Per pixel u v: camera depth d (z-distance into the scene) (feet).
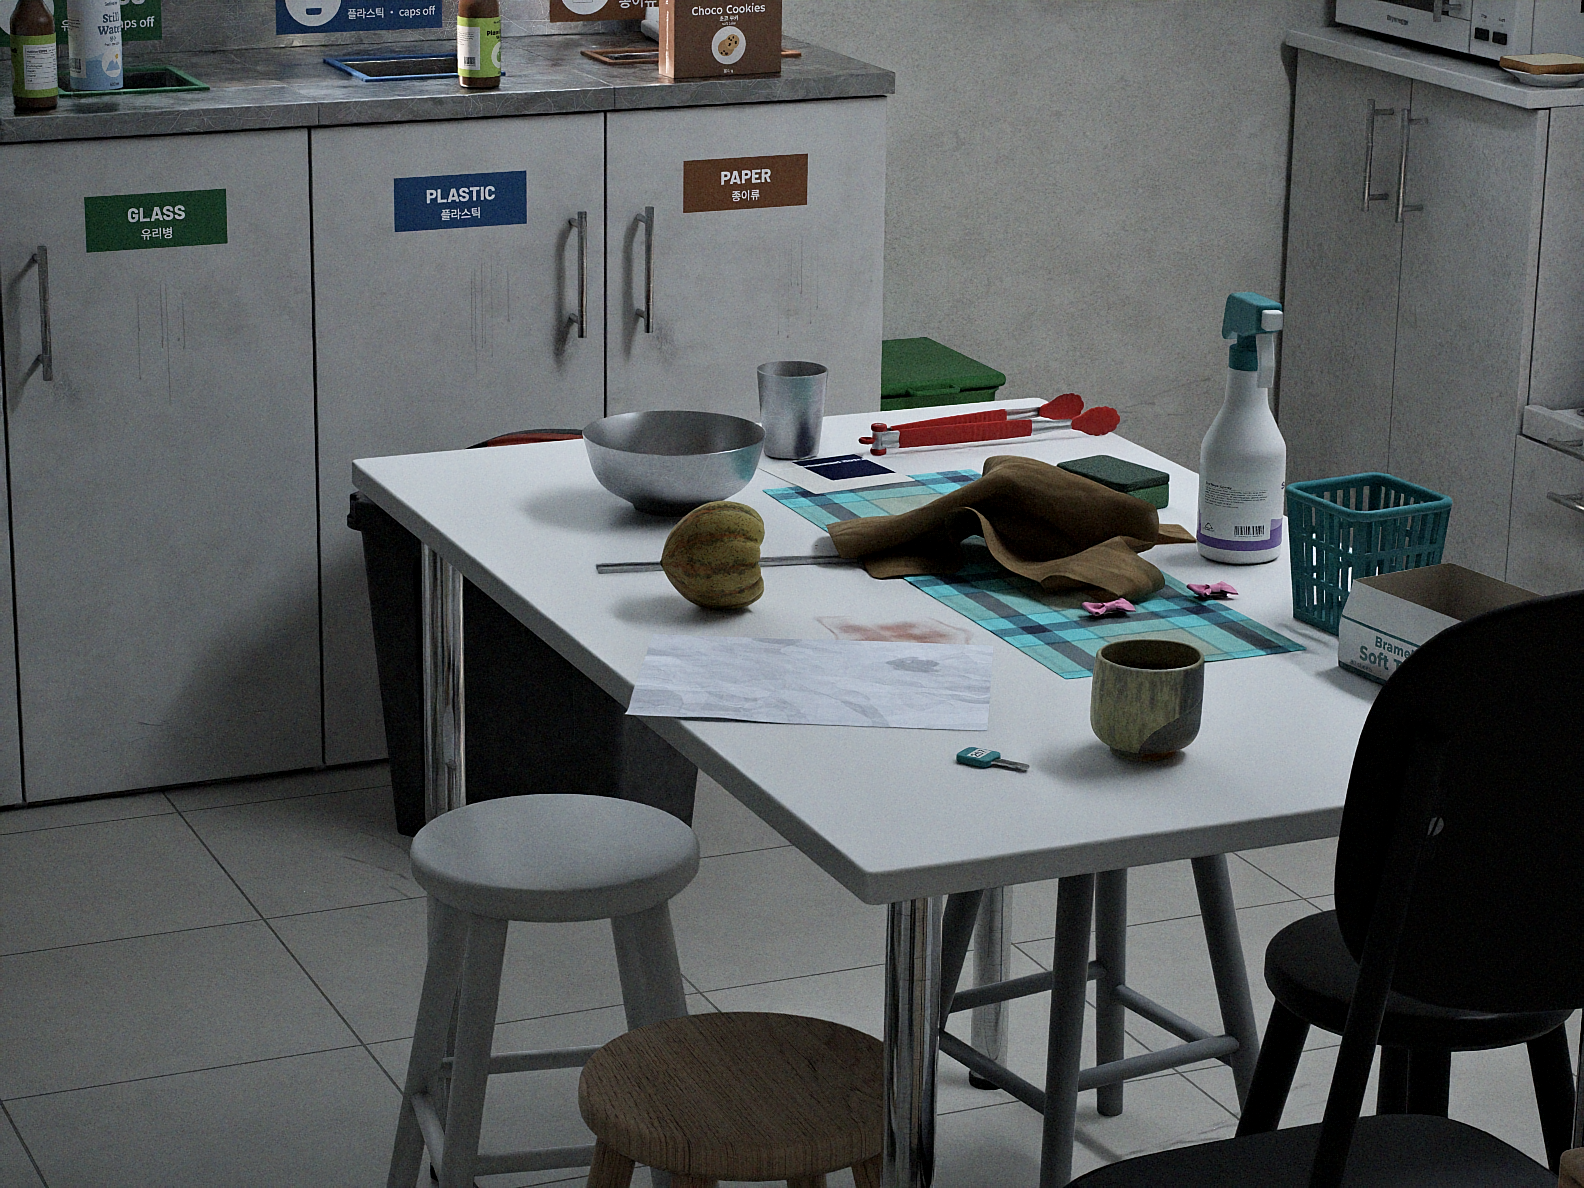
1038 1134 12.624
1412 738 7.113
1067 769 8.919
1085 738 9.144
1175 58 18.567
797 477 11.528
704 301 16.170
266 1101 12.790
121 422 15.251
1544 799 7.238
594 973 13.939
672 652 9.767
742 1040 9.711
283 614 15.771
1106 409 12.084
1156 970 14.049
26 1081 12.921
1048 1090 11.545
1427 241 17.803
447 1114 10.915
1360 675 9.654
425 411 15.781
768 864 15.076
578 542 10.784
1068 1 18.237
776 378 11.644
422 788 15.214
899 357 17.853
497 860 10.963
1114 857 8.480
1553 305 17.174
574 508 11.145
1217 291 19.038
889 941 8.563
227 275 15.264
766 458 11.758
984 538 10.872
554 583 10.375
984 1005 12.243
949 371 17.582
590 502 11.214
